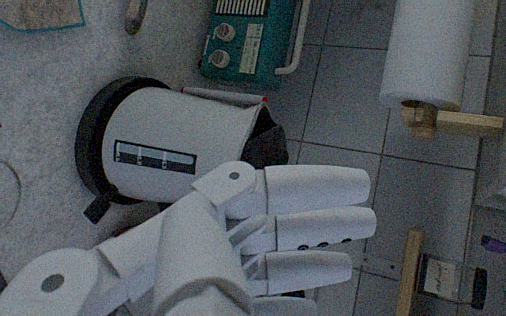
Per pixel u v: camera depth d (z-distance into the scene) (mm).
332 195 107
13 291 73
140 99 487
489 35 693
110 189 482
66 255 80
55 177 454
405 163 688
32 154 426
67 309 71
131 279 82
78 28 455
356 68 763
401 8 462
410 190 674
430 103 447
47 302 71
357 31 781
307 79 792
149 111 470
